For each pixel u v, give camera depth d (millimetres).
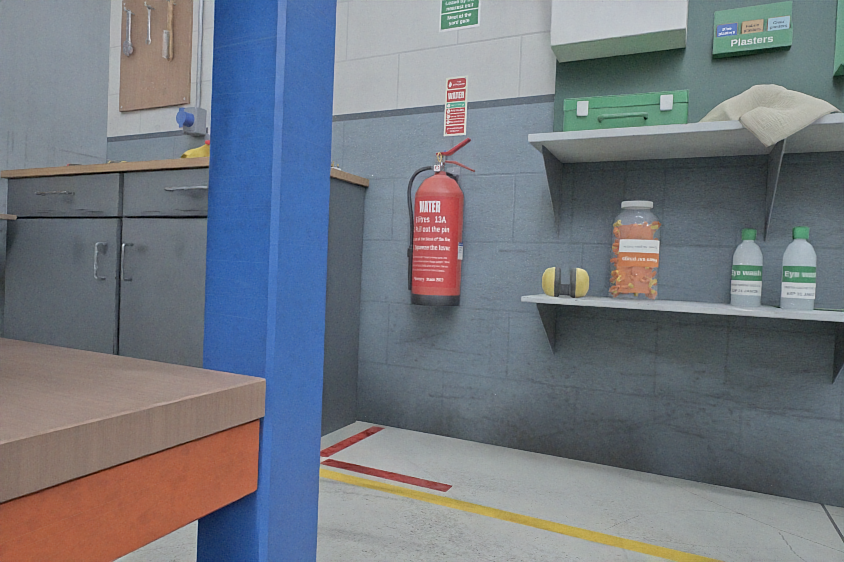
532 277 1799
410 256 1852
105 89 2667
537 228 1792
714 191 1576
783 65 1492
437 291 1749
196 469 251
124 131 2631
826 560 1170
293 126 295
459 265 1791
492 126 1856
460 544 1176
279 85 286
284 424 299
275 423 292
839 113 1200
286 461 302
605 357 1703
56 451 190
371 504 1356
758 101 1378
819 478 1472
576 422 1740
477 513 1328
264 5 288
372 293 2054
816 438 1475
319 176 317
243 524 294
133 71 2581
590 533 1248
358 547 1146
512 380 1828
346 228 1947
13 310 2183
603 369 1705
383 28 2033
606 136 1405
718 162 1572
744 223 1545
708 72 1568
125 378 271
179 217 1936
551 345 1729
